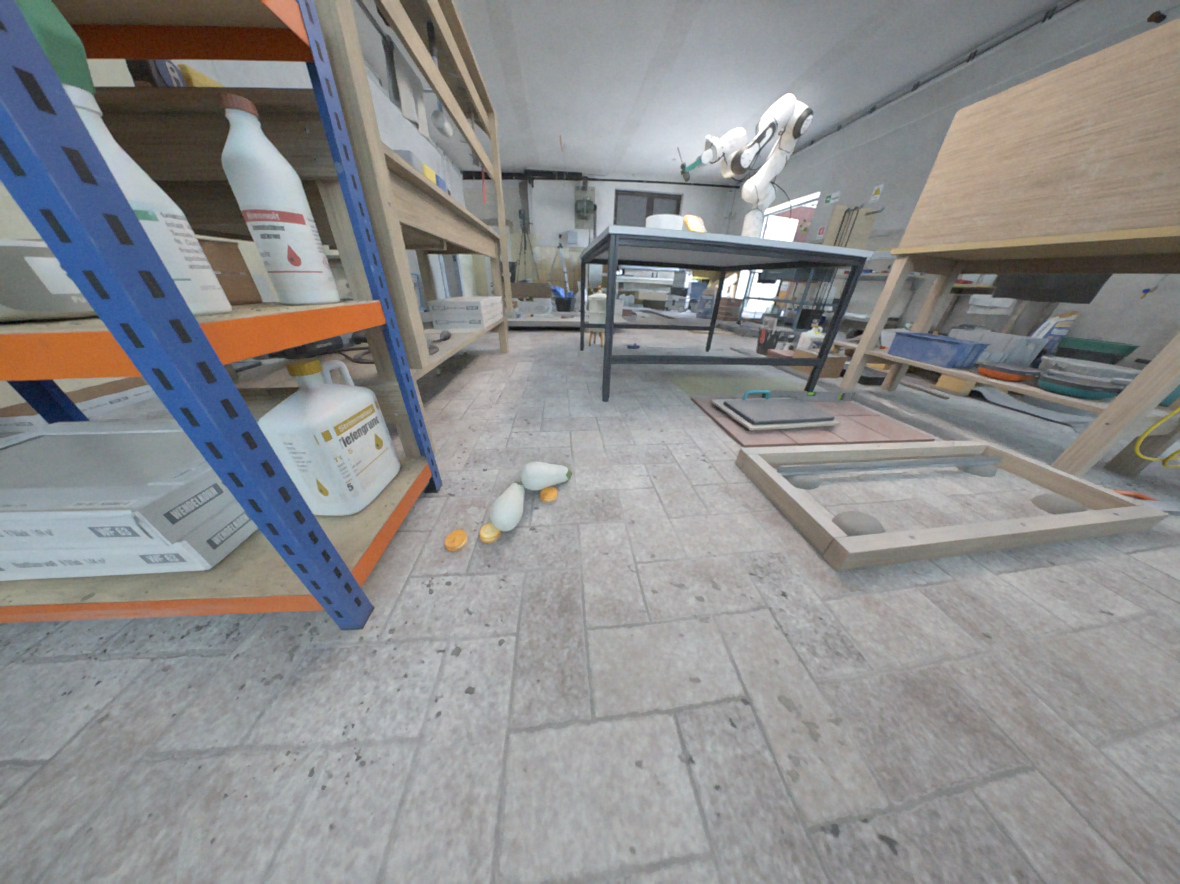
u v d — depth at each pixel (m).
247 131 0.339
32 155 0.156
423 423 0.688
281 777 0.302
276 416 0.437
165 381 0.232
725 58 3.345
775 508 0.739
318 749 0.324
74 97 0.207
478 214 7.746
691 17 2.827
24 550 0.356
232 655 0.402
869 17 2.655
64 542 0.349
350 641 0.433
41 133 0.157
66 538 0.344
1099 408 0.820
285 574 0.422
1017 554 0.608
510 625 0.469
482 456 0.925
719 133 5.076
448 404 1.304
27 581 0.383
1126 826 0.272
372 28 2.993
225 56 0.366
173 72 0.434
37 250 0.239
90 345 0.213
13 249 0.226
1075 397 0.909
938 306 1.472
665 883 0.254
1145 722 0.347
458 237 1.207
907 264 1.345
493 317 1.777
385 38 0.717
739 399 1.334
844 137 4.427
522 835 0.278
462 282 7.290
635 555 0.603
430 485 0.774
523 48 3.312
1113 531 0.653
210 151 0.462
